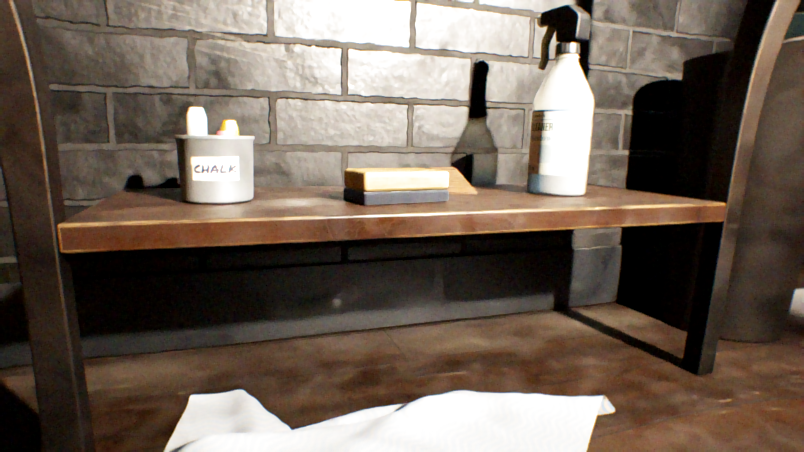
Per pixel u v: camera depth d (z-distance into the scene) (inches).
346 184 22.00
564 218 20.81
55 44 23.33
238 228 16.51
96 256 25.81
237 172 19.76
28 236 14.51
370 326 31.63
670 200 24.42
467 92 30.82
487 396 23.02
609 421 21.61
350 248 30.40
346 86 28.31
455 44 29.93
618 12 33.25
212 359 27.08
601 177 35.57
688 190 31.40
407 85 29.47
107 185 25.31
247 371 25.79
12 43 13.52
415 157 30.57
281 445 18.46
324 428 19.72
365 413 21.48
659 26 34.61
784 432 21.30
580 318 34.62
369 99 28.90
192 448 17.57
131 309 26.67
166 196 21.93
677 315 32.75
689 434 20.58
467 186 25.92
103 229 15.16
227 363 26.65
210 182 19.31
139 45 24.47
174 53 25.09
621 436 20.45
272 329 29.53
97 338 26.37
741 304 30.01
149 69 24.86
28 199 14.32
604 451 19.43
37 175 14.27
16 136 13.92
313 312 30.16
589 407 22.10
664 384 24.99
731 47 37.16
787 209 28.52
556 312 35.77
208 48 25.57
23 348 25.27
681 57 35.82
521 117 32.43
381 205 20.44
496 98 31.56
